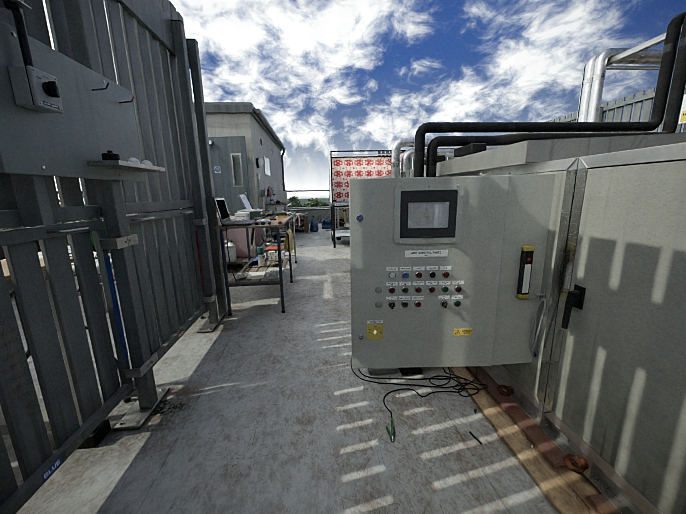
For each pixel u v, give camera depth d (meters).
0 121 0.779
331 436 1.281
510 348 1.278
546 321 1.210
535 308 1.248
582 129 2.008
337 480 1.085
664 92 2.000
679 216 0.751
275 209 7.579
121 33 1.467
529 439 1.228
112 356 1.316
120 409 1.471
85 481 1.101
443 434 1.279
